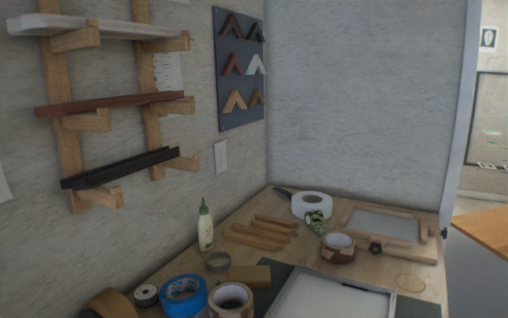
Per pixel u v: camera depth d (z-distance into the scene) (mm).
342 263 814
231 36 994
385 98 1082
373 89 1094
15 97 458
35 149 501
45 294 537
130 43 656
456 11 894
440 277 737
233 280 724
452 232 1231
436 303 646
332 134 1217
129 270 733
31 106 485
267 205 1193
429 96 1009
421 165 1084
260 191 1374
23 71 463
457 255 1204
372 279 750
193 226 952
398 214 1037
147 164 644
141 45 661
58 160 543
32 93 483
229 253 880
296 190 1338
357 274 772
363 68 1090
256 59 1127
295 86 1236
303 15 1140
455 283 1214
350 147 1196
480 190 3174
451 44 930
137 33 535
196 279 704
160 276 780
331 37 1114
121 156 676
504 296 963
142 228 759
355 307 645
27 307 503
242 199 1226
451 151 1010
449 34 924
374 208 1074
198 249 903
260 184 1364
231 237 948
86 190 541
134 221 732
